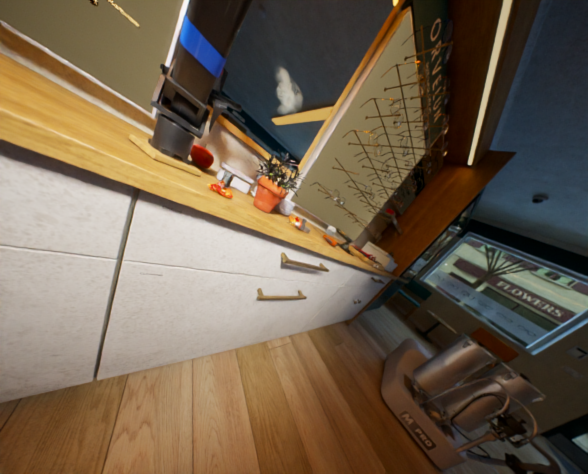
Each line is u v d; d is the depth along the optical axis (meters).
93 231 0.216
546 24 0.856
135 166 0.181
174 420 0.459
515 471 0.653
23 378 0.284
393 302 3.640
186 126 0.265
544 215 1.997
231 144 0.534
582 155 1.255
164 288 0.328
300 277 0.580
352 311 1.368
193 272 0.341
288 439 0.571
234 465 0.449
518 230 2.527
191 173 0.309
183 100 0.250
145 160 0.217
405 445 0.806
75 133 0.160
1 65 0.207
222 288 0.415
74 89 0.324
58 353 0.291
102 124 0.245
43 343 0.267
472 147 1.035
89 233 0.215
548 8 0.810
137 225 0.239
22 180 0.160
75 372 0.336
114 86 0.323
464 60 0.696
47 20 0.249
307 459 0.551
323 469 0.550
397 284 2.002
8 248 0.183
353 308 1.318
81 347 0.309
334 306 1.007
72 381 0.346
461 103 0.858
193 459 0.418
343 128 0.653
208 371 0.616
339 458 0.605
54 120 0.157
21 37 0.266
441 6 0.553
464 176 1.199
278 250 0.436
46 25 0.251
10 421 0.320
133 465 0.361
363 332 1.653
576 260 2.099
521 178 1.764
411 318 3.315
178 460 0.403
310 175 0.712
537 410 2.025
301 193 0.747
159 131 0.249
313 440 0.611
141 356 0.412
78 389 0.406
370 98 0.631
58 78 0.308
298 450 0.559
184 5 0.307
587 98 0.992
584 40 0.827
